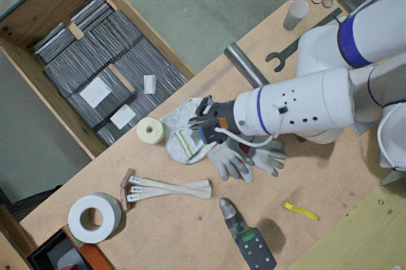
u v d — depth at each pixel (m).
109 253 0.688
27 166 1.038
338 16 0.752
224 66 0.738
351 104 0.289
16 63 1.166
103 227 0.641
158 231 0.693
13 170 0.971
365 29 0.319
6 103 1.184
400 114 0.487
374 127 0.719
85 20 1.463
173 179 0.707
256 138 0.689
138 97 1.389
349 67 0.381
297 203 0.699
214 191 0.703
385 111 0.533
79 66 1.401
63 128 1.407
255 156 0.679
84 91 1.385
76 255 0.631
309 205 0.699
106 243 0.690
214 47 1.658
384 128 0.530
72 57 1.408
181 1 1.690
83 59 1.405
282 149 0.714
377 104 0.600
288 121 0.334
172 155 0.702
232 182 0.706
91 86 1.388
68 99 1.367
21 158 1.041
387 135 0.515
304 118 0.315
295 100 0.315
